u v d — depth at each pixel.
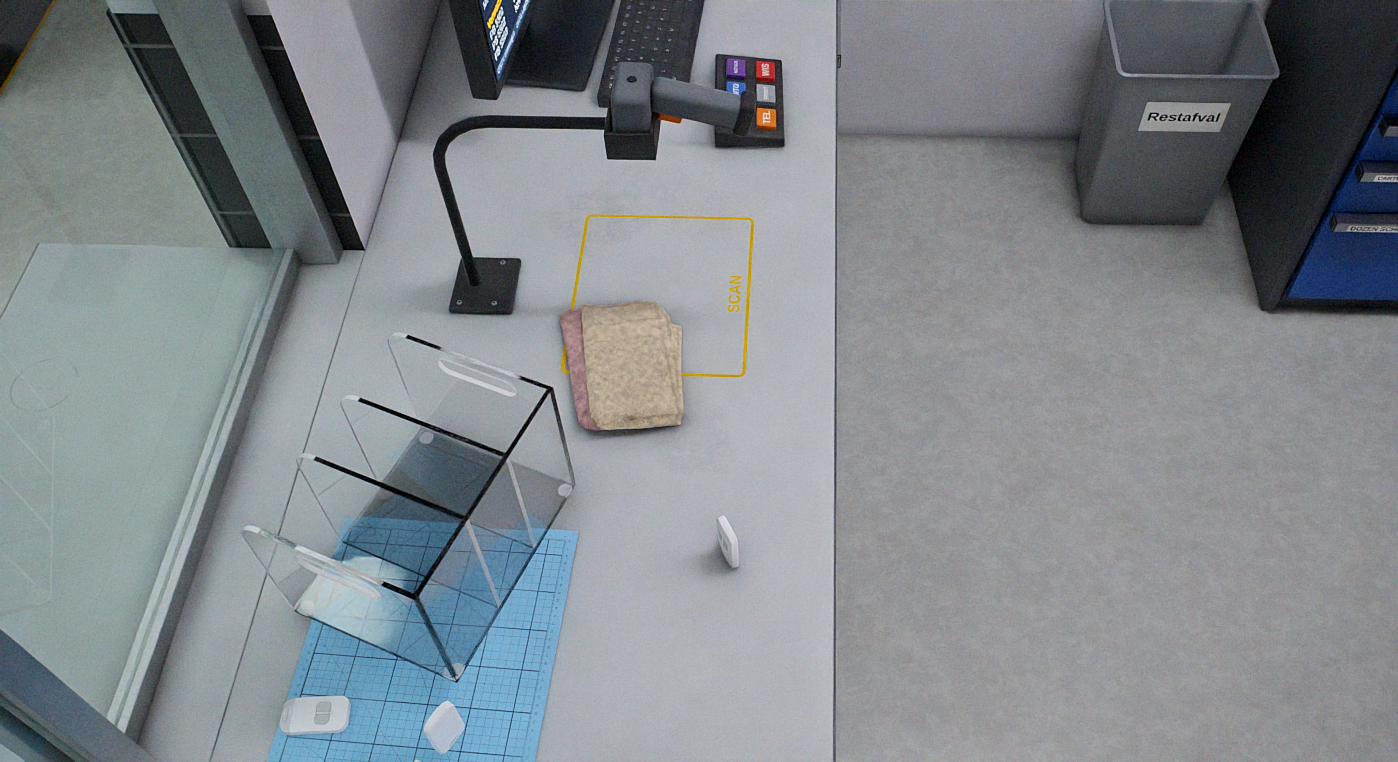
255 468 1.613
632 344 1.680
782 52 2.083
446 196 1.628
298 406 1.670
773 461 1.603
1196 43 2.969
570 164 1.935
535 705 1.411
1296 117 2.785
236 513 1.573
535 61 2.064
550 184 1.910
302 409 1.667
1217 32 2.942
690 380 1.683
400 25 1.978
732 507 1.564
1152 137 2.887
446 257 1.824
